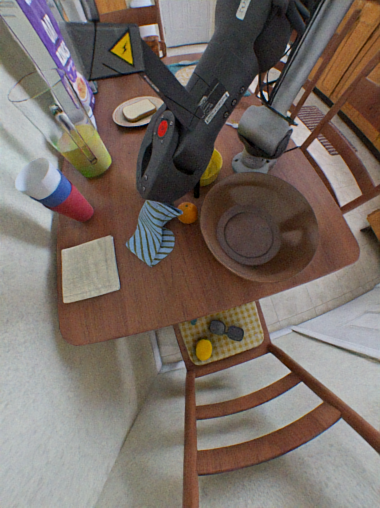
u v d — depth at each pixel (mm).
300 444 203
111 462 293
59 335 312
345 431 240
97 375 383
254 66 123
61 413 241
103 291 302
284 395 409
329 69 1411
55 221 395
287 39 117
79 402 292
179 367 823
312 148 1400
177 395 572
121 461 302
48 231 362
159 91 107
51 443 203
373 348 428
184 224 350
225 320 544
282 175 385
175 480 243
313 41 163
